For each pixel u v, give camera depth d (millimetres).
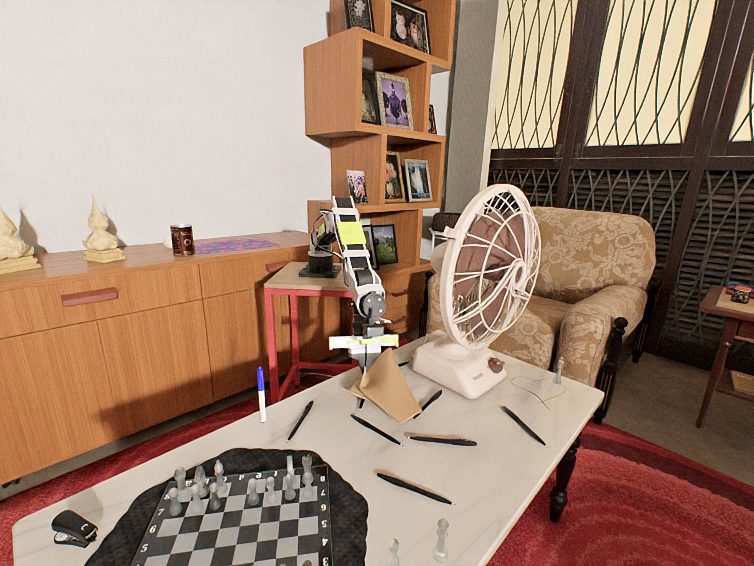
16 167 1289
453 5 2001
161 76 1521
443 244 978
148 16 1448
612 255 1960
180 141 1622
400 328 2316
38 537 555
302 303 1740
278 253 1591
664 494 1211
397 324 2287
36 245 1370
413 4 2161
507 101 2572
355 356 947
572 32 2231
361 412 869
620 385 1863
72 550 538
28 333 1079
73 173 1397
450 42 2049
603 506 1159
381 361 995
